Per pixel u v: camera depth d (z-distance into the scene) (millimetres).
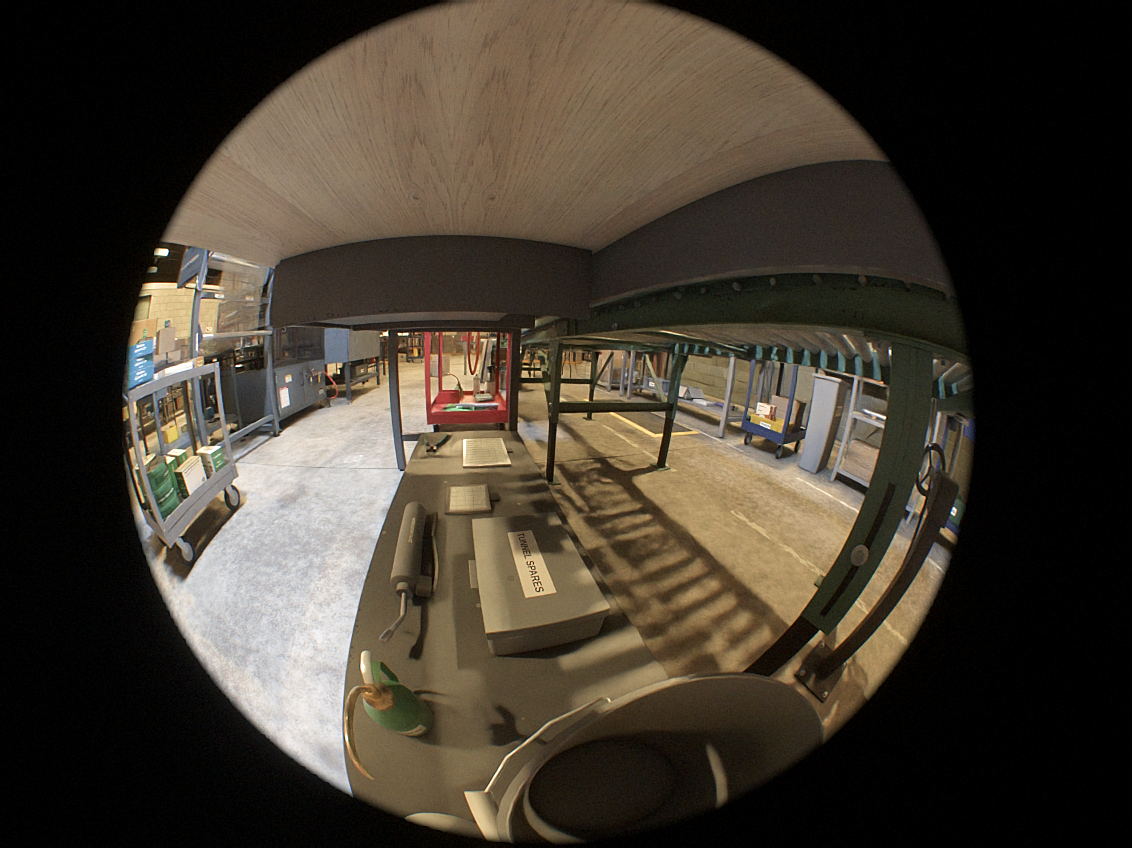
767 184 112
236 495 600
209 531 356
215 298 529
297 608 376
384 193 197
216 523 424
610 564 796
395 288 363
